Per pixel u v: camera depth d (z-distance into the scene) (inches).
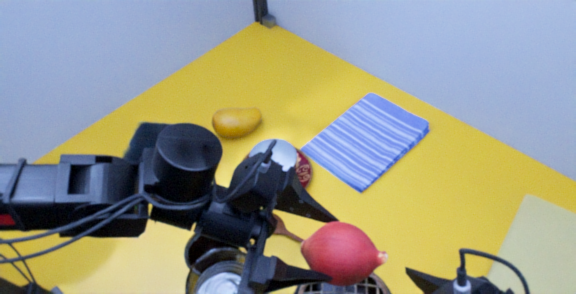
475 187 36.35
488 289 13.42
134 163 19.59
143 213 17.93
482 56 35.63
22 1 32.80
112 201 17.39
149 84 45.31
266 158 16.48
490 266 32.07
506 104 36.66
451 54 37.52
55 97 38.55
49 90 37.83
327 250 19.89
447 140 39.57
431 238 33.65
